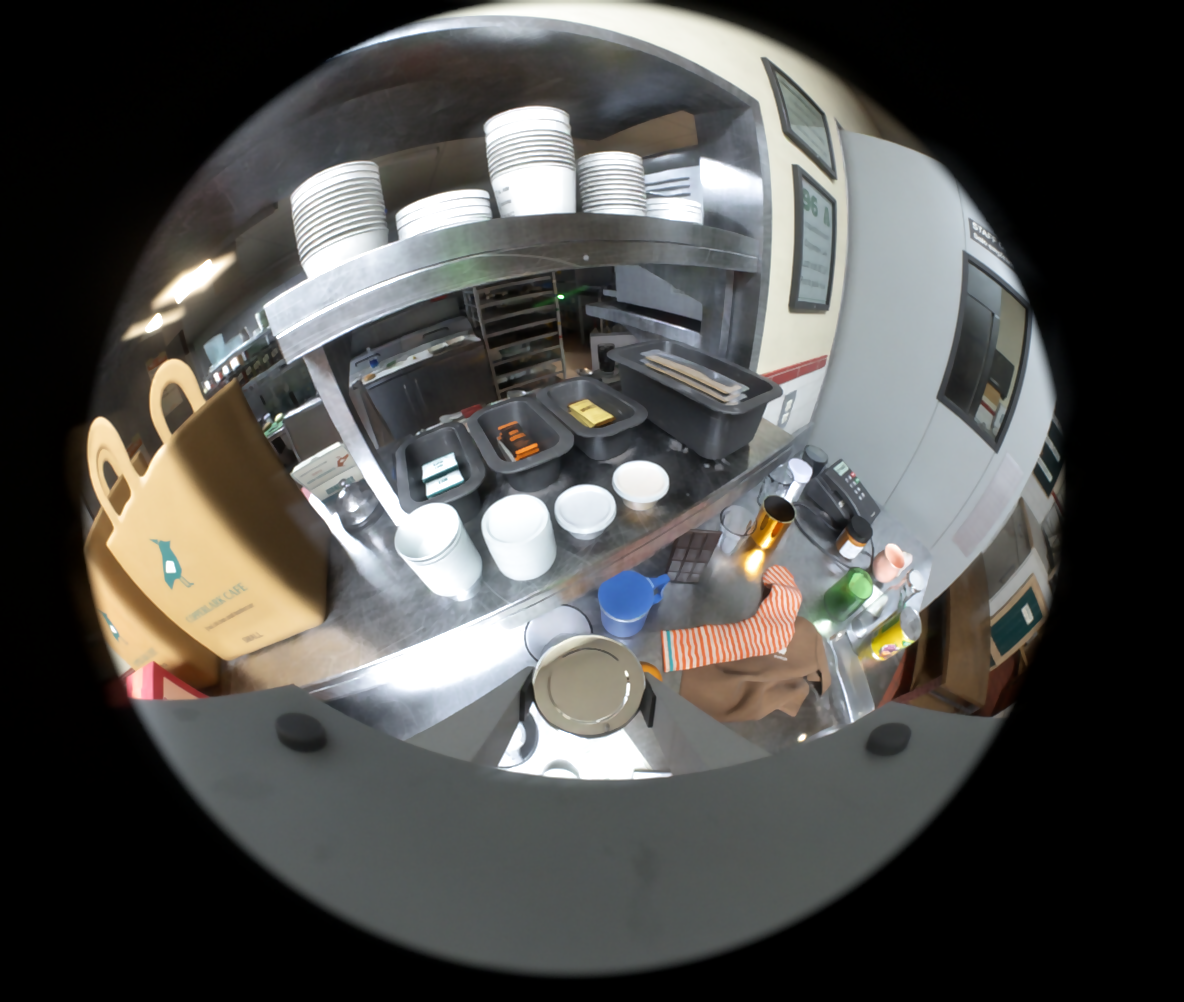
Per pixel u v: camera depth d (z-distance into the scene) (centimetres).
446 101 13.5
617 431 35.5
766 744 29.6
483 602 27.7
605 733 9.0
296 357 16.2
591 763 32.9
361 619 26.2
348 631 25.0
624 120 26.4
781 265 34.5
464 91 12.2
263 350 143.4
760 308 38.1
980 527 26.2
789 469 62.2
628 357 48.6
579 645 11.7
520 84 13.1
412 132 19.3
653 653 45.8
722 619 48.2
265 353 146.0
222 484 14.8
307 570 26.2
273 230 99.0
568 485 38.9
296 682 19.3
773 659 39.2
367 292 16.9
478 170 186.5
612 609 42.9
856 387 61.5
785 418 65.0
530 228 19.8
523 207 21.7
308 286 13.6
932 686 40.4
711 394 37.6
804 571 51.6
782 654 39.5
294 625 22.8
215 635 15.6
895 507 59.1
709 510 37.5
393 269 16.9
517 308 238.6
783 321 43.4
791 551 55.8
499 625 28.5
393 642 24.4
